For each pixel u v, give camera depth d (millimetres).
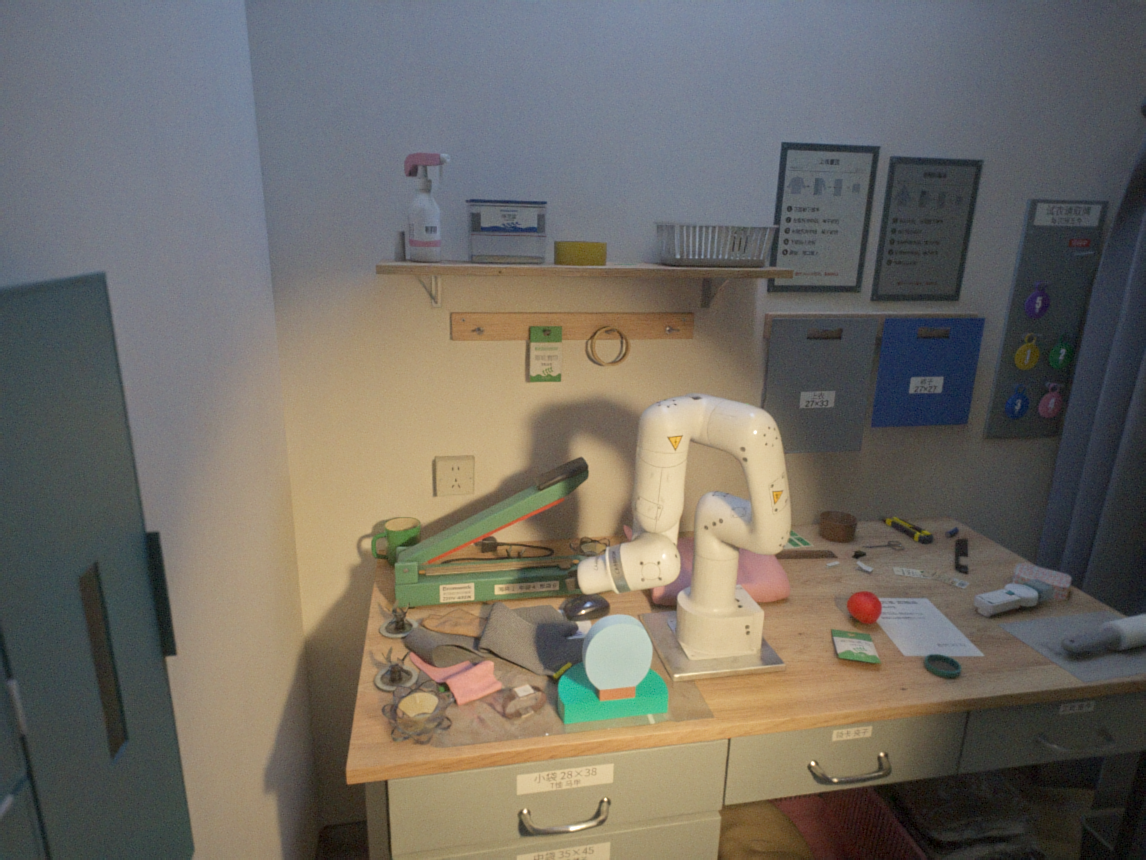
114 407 658
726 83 1556
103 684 697
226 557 1109
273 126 1414
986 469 1968
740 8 1520
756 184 1629
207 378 1044
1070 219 1791
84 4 708
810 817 1869
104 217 731
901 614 1465
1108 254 1781
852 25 1574
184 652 917
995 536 2037
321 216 1474
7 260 562
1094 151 1768
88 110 706
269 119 1409
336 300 1524
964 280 1797
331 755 1821
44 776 525
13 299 507
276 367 1508
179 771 788
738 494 1841
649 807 1168
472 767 1058
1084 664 1313
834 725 1170
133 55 821
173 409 904
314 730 1793
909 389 1806
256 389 1331
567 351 1651
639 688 1154
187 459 949
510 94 1480
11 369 501
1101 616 1480
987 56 1651
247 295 1289
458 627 1344
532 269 1388
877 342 1798
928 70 1634
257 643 1281
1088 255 1829
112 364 657
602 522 1789
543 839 1152
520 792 1110
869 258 1732
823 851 1770
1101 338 1830
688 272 1450
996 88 1676
